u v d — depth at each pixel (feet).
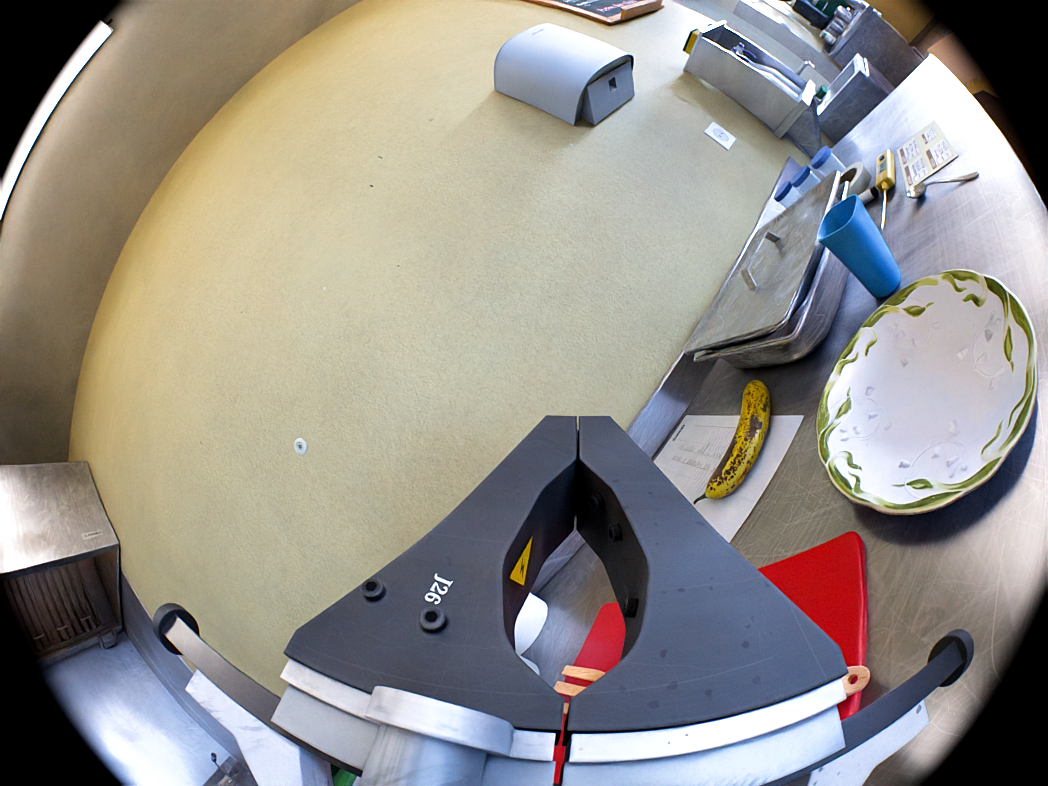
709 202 2.079
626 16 2.154
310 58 2.298
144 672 1.533
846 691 0.189
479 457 1.975
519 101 2.152
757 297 1.182
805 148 2.100
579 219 2.067
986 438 0.167
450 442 1.982
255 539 1.940
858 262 0.670
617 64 1.748
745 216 2.073
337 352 2.023
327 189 2.112
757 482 0.919
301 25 2.141
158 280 2.108
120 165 1.345
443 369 2.010
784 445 0.896
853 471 0.507
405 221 2.078
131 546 1.907
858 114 1.518
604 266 2.044
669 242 2.055
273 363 2.024
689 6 3.932
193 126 2.108
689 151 2.113
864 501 0.413
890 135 0.698
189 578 1.901
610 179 2.089
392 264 2.057
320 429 1.992
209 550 1.927
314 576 1.924
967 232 0.259
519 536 0.194
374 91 2.193
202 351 2.041
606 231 2.061
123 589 1.853
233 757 1.603
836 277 0.908
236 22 1.257
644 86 2.171
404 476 1.971
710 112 2.154
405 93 2.180
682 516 0.186
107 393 2.037
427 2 2.352
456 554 0.176
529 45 1.673
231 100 2.301
